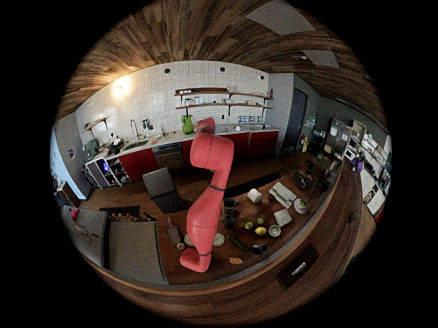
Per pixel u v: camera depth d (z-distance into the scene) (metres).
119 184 1.578
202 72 1.666
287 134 2.511
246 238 0.522
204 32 0.513
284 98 1.987
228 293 0.111
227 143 0.240
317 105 2.313
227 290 0.124
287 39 0.379
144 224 0.521
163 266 0.296
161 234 0.501
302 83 1.612
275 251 0.402
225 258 0.407
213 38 0.669
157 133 2.050
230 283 0.156
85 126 0.738
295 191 0.825
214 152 0.222
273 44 0.611
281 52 0.754
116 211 1.077
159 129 2.023
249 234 0.546
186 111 2.054
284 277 0.125
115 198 1.317
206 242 0.211
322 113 2.396
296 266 0.150
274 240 0.475
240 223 0.625
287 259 0.198
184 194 1.738
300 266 0.140
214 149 0.222
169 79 1.508
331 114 1.995
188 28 0.381
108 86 0.820
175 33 0.418
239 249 0.458
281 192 0.830
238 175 2.199
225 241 0.512
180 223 0.606
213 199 0.230
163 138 1.806
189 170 2.288
